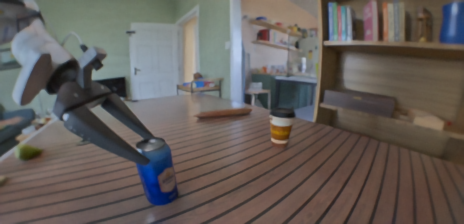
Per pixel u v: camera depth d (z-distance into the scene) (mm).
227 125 688
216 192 298
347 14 607
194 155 443
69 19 1905
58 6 1707
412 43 383
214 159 423
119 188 284
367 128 789
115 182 300
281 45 2796
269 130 624
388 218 172
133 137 550
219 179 340
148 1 2702
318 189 284
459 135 275
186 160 416
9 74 1423
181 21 2917
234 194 293
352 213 207
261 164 395
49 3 1589
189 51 3536
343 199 244
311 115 2438
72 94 160
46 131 546
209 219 232
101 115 846
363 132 813
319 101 806
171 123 715
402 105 600
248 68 2711
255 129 638
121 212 224
